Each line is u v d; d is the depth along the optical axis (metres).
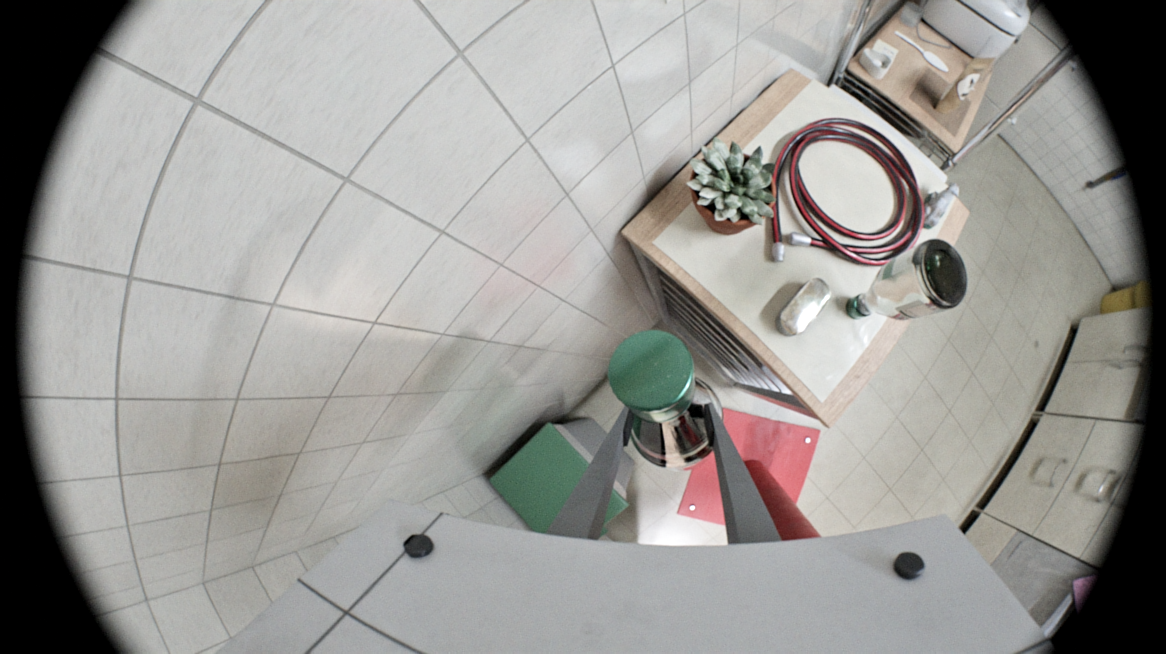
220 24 0.053
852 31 0.466
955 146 0.489
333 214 0.172
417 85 0.151
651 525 1.312
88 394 0.071
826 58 0.522
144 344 0.100
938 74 0.495
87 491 0.075
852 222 0.390
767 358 0.412
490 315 0.415
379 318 0.272
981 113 0.684
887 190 0.374
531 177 0.286
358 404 0.330
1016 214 0.881
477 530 0.064
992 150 0.928
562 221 0.376
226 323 0.149
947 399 0.994
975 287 0.977
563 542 0.061
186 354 0.131
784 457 1.189
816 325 0.396
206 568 0.239
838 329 0.387
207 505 0.203
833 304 0.392
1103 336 0.478
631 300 0.844
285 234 0.153
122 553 0.110
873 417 1.105
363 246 0.209
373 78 0.129
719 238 0.442
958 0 0.336
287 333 0.199
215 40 0.056
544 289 0.470
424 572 0.051
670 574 0.050
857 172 0.390
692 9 0.224
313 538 0.461
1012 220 0.893
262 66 0.081
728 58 0.323
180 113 0.064
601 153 0.327
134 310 0.088
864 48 0.569
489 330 0.441
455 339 0.395
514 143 0.241
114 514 0.100
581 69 0.220
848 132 0.385
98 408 0.079
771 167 0.345
